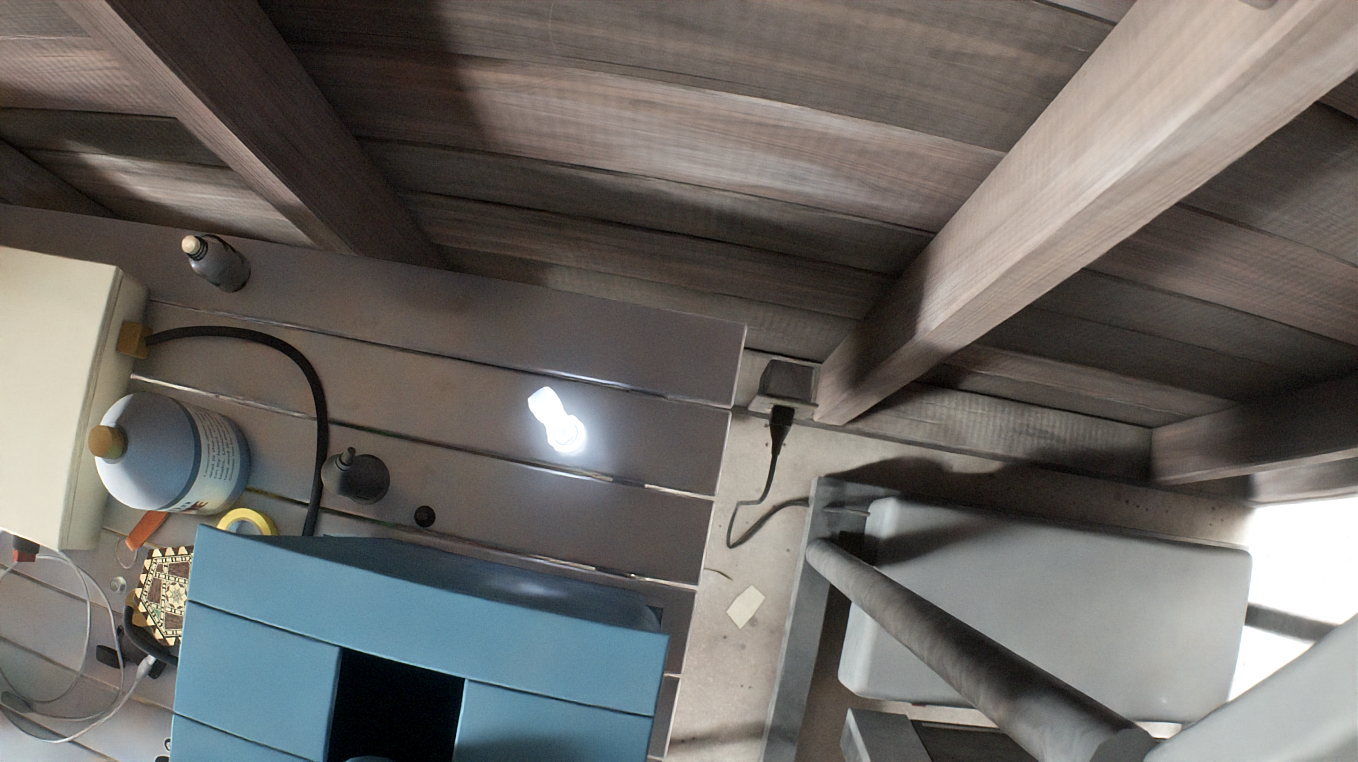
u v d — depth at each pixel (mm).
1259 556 1509
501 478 799
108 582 779
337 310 822
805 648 1434
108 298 746
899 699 1283
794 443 1546
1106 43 466
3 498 714
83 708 757
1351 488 1155
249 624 470
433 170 941
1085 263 577
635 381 812
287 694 464
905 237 881
